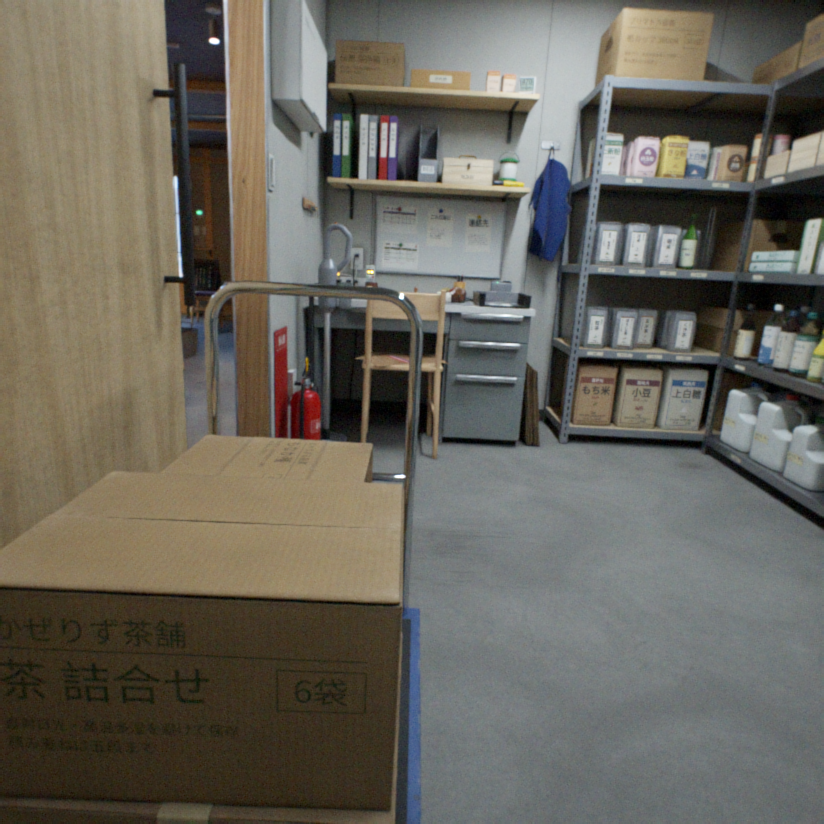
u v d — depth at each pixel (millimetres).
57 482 830
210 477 743
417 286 3342
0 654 504
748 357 2807
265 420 2234
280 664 507
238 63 1914
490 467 2667
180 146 1076
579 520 2146
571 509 2242
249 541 582
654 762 1093
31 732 526
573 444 3092
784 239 2843
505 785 1028
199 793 545
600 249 2864
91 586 491
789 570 1853
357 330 3414
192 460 937
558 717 1191
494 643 1416
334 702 518
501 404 2917
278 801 548
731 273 2852
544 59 3030
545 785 1032
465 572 1738
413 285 3341
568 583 1707
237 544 575
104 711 519
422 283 3338
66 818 539
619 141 2861
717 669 1364
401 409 3532
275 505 670
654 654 1406
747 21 2970
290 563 545
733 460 2757
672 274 2856
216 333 1099
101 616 495
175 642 501
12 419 729
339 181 2956
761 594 1702
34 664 506
